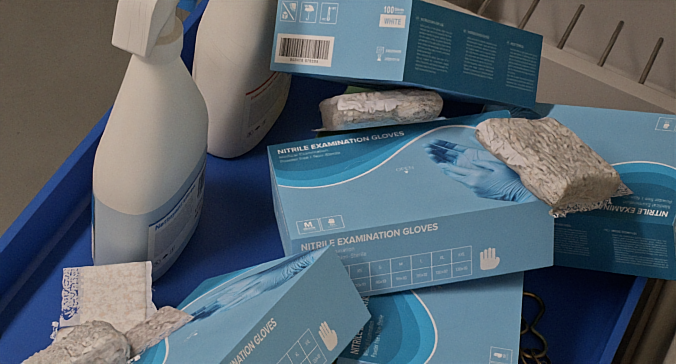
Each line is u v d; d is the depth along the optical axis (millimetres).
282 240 1057
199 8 1227
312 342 919
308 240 974
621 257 1061
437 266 996
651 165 1069
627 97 2034
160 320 992
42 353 986
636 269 1062
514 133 973
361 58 1019
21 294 1089
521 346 1083
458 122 1069
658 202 1038
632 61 2447
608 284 1126
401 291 1012
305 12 1056
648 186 1053
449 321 989
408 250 987
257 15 1095
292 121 1221
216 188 1168
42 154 2313
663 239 1030
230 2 1092
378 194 1005
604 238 1056
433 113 1040
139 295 1038
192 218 1108
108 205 1033
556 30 2490
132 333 998
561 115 1139
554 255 1091
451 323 987
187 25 1213
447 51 1031
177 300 1094
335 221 984
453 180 1008
